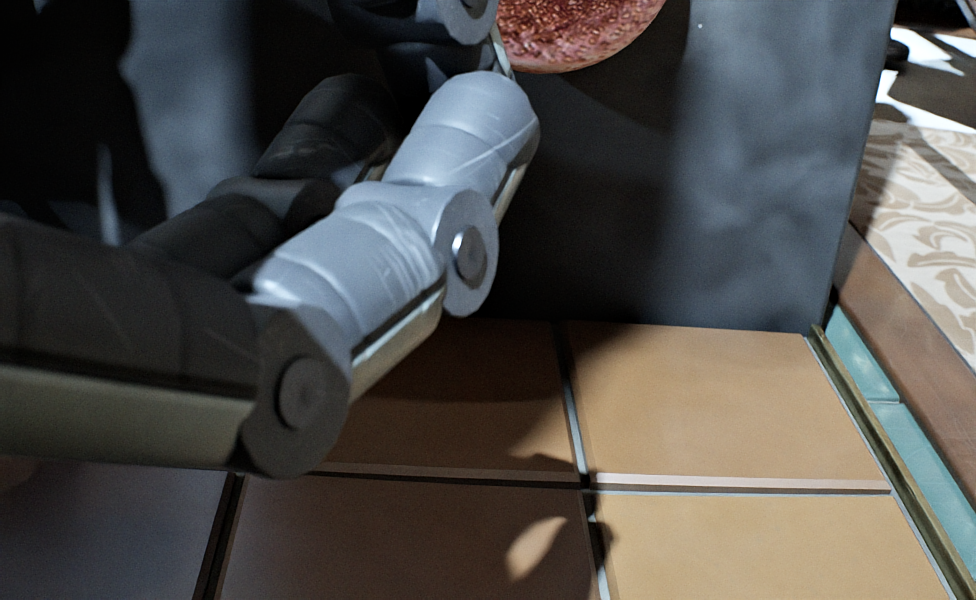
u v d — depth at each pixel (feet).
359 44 0.472
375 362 0.356
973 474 1.084
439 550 0.857
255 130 1.132
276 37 1.085
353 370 0.343
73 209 1.164
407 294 0.365
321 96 0.469
